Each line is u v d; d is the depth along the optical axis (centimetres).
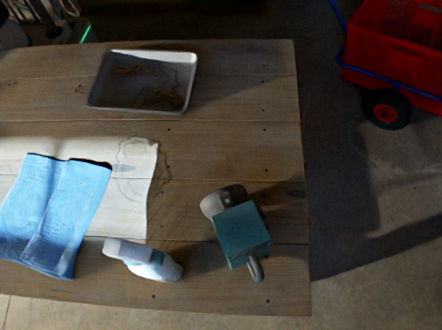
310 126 169.6
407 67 137.6
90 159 76.8
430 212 146.0
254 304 61.2
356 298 132.1
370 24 172.3
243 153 75.4
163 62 88.3
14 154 78.7
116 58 89.6
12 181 75.4
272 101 81.3
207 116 80.3
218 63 87.7
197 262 65.2
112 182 73.9
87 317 134.1
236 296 62.0
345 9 208.3
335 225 146.3
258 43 90.3
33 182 74.4
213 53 89.4
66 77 89.1
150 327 131.5
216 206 60.5
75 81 87.9
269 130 77.7
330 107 174.2
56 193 72.1
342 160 160.2
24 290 64.0
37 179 74.8
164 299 62.4
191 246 66.7
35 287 64.2
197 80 85.4
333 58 189.4
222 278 63.6
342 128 168.2
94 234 68.8
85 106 83.8
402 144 162.4
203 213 69.7
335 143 164.5
